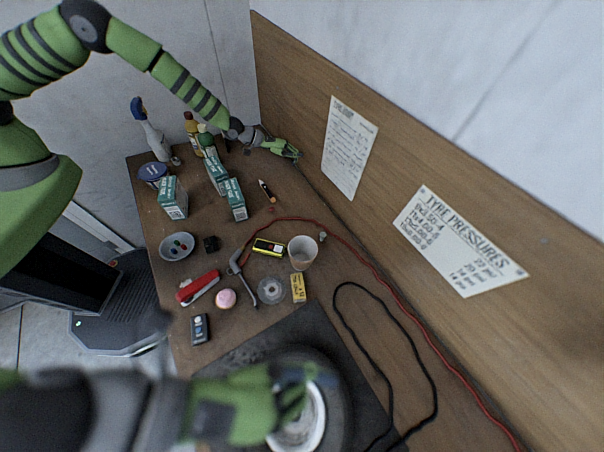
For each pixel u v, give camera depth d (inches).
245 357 23.55
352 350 24.91
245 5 34.54
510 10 11.76
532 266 14.95
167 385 7.84
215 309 26.26
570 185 12.47
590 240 12.10
